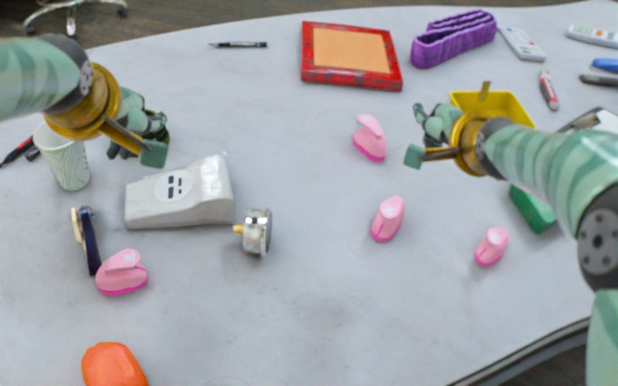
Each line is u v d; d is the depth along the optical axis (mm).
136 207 768
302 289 665
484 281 608
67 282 733
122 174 853
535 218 616
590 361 157
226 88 959
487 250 609
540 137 244
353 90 907
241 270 701
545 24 1013
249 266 702
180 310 676
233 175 814
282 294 666
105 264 683
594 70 811
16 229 812
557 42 952
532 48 917
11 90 236
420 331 589
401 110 855
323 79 920
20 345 676
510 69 899
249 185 796
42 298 721
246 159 832
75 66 310
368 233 702
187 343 644
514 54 935
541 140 239
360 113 864
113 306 696
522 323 547
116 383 550
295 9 2606
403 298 625
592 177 174
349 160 797
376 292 640
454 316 588
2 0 3263
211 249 731
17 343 679
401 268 655
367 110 866
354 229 711
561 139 212
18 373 649
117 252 753
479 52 949
